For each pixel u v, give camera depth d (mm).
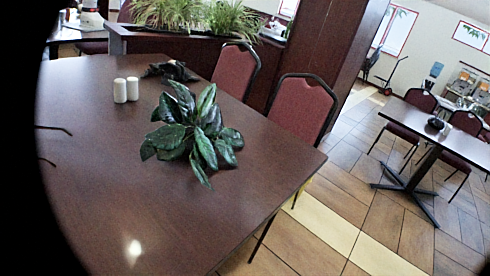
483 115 4864
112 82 861
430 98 2516
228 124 862
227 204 537
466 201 2354
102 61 1001
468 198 2431
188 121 615
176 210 476
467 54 5188
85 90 748
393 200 1987
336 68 1850
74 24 1359
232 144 703
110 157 536
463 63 5271
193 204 505
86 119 621
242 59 1434
